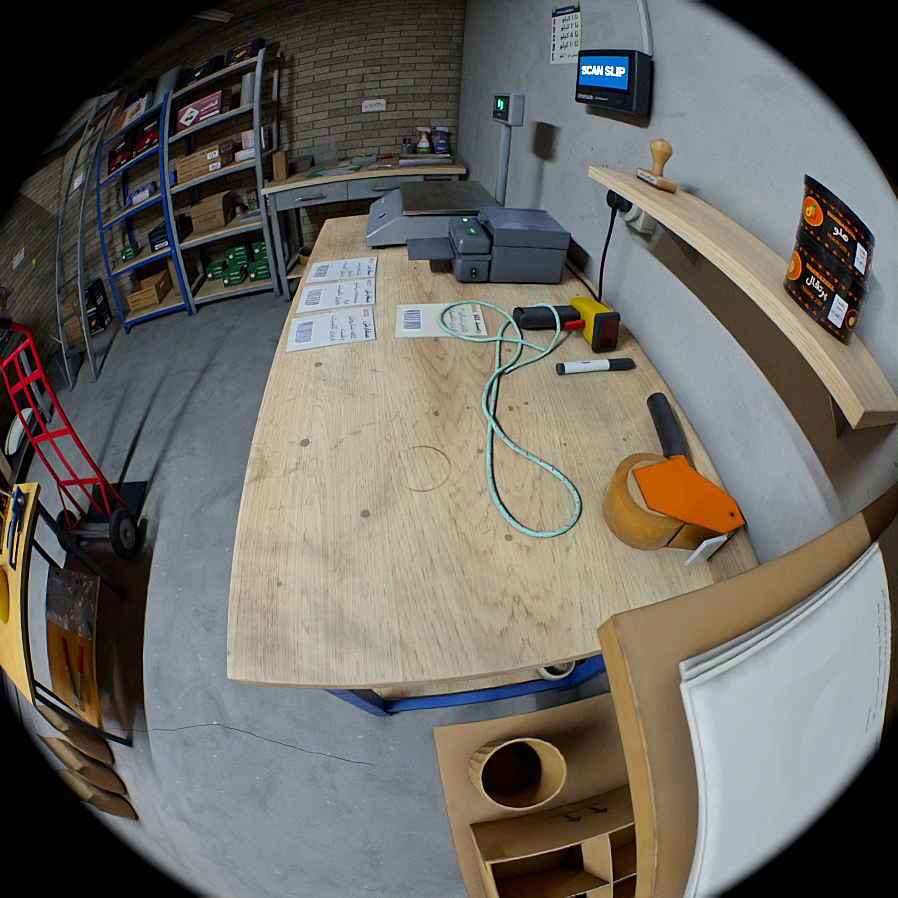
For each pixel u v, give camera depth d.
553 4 0.430
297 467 0.482
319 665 0.337
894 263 0.103
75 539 1.154
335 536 0.427
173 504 1.392
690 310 0.526
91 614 0.837
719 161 0.346
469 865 0.419
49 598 0.792
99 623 0.989
